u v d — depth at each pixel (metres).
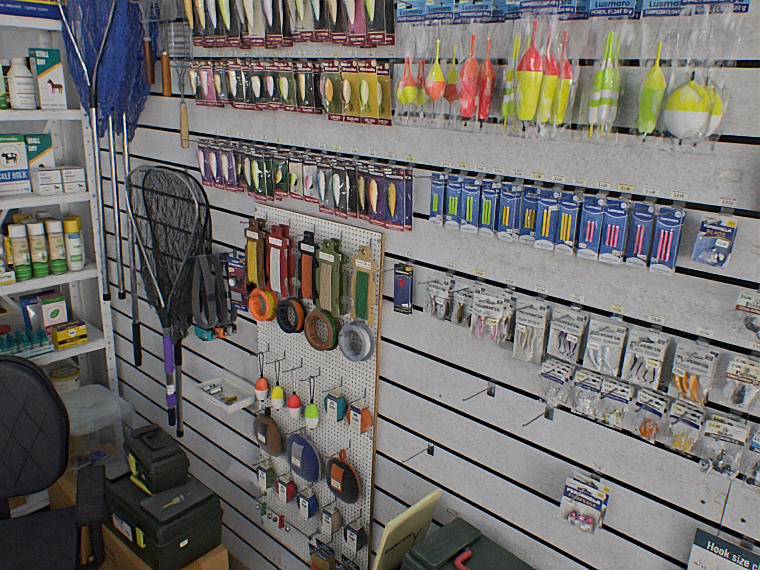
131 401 2.670
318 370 1.732
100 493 1.699
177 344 2.129
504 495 1.401
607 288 1.140
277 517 2.033
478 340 1.362
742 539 1.068
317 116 1.556
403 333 1.509
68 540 1.784
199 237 1.883
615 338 1.113
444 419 1.476
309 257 1.616
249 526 2.205
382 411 1.616
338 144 1.527
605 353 1.126
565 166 1.147
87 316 2.856
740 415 1.033
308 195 1.586
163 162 2.120
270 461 1.993
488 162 1.254
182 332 2.124
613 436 1.192
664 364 1.098
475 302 1.242
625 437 1.176
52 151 2.354
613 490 1.215
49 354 2.428
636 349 1.092
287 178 1.630
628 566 1.227
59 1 2.006
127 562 1.933
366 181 1.460
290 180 1.601
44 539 1.784
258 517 2.151
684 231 1.031
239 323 1.984
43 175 2.278
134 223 2.089
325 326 1.673
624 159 1.073
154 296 2.128
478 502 1.457
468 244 1.328
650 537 1.183
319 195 1.555
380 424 1.632
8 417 1.812
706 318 1.036
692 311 1.048
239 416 2.099
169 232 2.003
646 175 1.054
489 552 1.320
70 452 2.637
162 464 1.885
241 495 2.199
